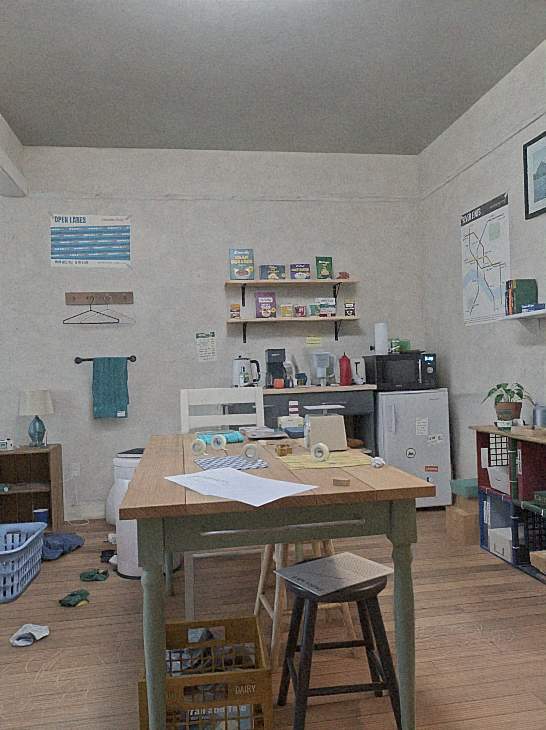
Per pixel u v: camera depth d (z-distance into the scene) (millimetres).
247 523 1386
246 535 1385
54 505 3852
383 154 4583
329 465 1722
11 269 4130
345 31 2883
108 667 2044
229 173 4386
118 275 4248
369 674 1934
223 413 4112
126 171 4264
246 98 3556
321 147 4393
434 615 2369
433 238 4411
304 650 1521
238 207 4395
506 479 2972
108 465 4225
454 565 2943
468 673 1918
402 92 3552
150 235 4288
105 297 4214
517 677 1883
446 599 2524
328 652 2093
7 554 2636
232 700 1440
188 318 4327
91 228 4217
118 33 2830
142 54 3024
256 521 1390
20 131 3912
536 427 2836
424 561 3019
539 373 3172
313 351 4477
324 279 4281
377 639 1544
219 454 2046
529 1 2696
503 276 3483
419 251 4624
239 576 2901
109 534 3563
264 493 1372
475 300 3820
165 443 2421
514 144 3327
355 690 1518
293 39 2937
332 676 1930
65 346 4184
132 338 4260
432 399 4023
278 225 4443
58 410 4173
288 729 1656
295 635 1733
